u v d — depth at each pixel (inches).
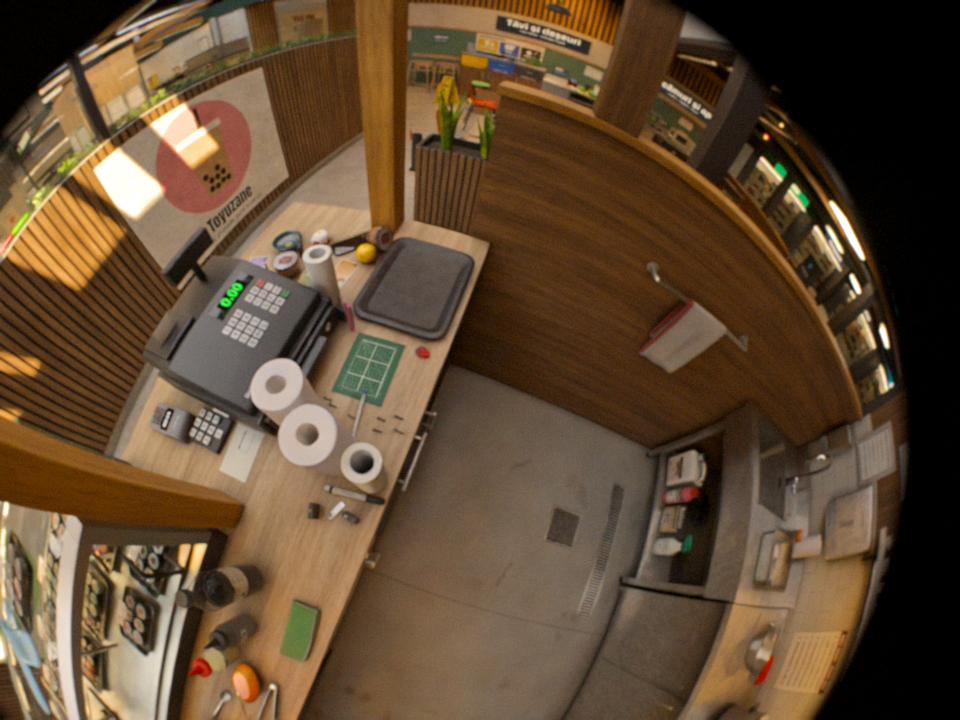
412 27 92.31
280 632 23.33
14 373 25.54
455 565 58.89
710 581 30.56
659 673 30.06
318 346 28.39
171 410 27.73
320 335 29.12
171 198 49.03
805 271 39.79
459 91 136.37
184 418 27.05
